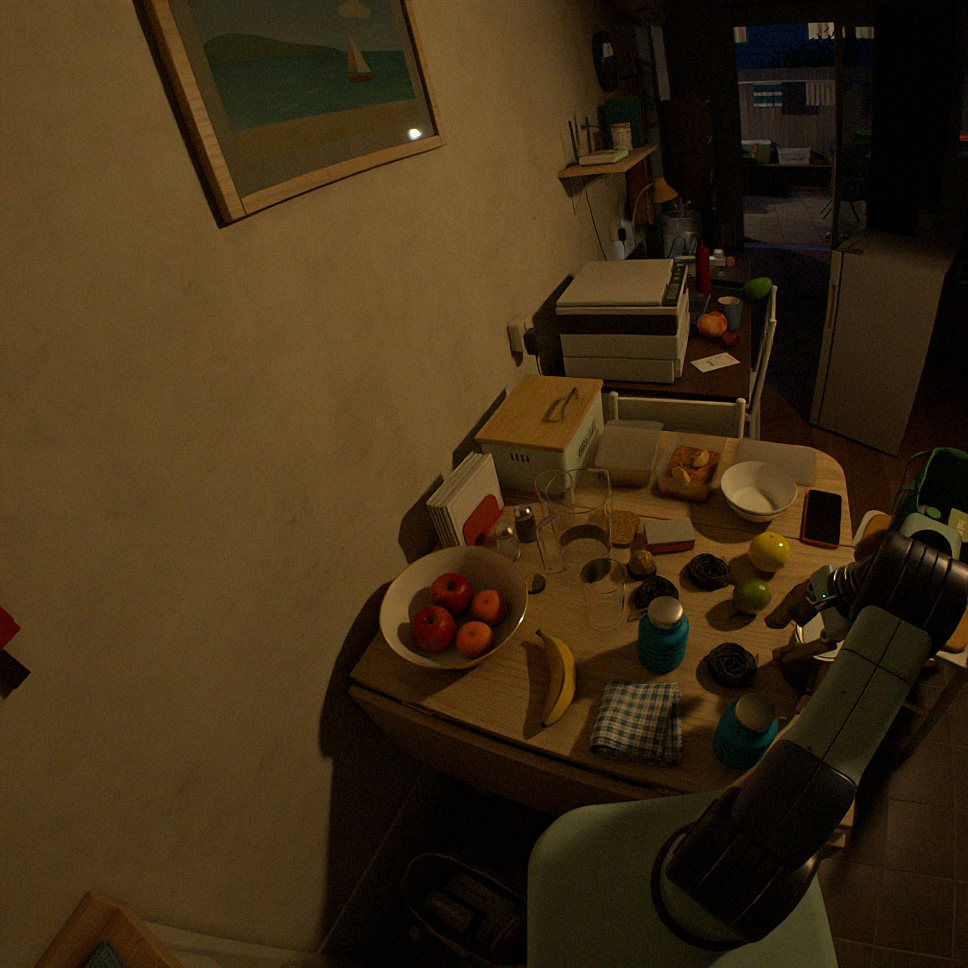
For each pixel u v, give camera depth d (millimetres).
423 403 981
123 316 458
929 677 1153
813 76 4929
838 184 3516
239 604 648
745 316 1565
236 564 638
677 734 621
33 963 354
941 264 1387
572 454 1032
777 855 239
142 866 505
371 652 870
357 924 950
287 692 741
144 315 479
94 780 458
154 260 475
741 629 731
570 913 349
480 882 1101
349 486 825
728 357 1378
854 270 1604
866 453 1919
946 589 240
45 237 367
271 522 686
